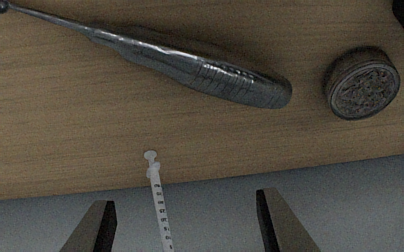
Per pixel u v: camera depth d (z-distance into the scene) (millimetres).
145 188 437
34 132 357
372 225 416
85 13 296
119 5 296
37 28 298
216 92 315
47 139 364
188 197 432
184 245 403
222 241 406
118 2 294
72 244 128
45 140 365
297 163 428
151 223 415
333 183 444
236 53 317
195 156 401
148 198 430
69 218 415
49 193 407
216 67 306
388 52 353
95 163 390
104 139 373
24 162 377
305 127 397
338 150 425
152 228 412
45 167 385
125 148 383
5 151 366
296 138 405
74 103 344
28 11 282
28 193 403
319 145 416
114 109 354
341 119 397
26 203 423
